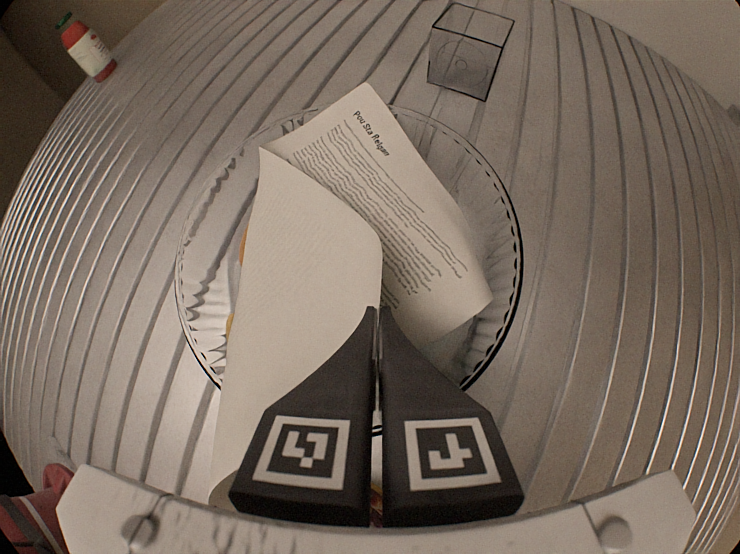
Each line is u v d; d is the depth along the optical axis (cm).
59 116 39.6
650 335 20.5
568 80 29.2
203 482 19.3
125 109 34.0
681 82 30.5
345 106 21.8
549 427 19.7
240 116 29.8
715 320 19.4
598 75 29.7
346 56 32.8
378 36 32.7
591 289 21.9
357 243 14.3
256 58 34.2
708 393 17.8
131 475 19.3
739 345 17.9
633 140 26.2
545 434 19.7
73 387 22.0
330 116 22.1
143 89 35.0
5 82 76.4
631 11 29.0
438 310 18.4
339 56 31.8
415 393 6.5
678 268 22.2
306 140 22.3
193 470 19.7
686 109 28.2
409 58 30.9
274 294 15.7
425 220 20.1
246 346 14.3
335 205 15.4
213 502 10.4
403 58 30.9
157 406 21.4
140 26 47.3
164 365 22.4
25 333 24.4
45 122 155.2
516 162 25.9
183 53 36.8
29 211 31.3
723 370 17.7
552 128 26.8
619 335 20.6
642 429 17.9
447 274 18.4
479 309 17.7
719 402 16.7
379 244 12.6
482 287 18.4
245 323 15.1
